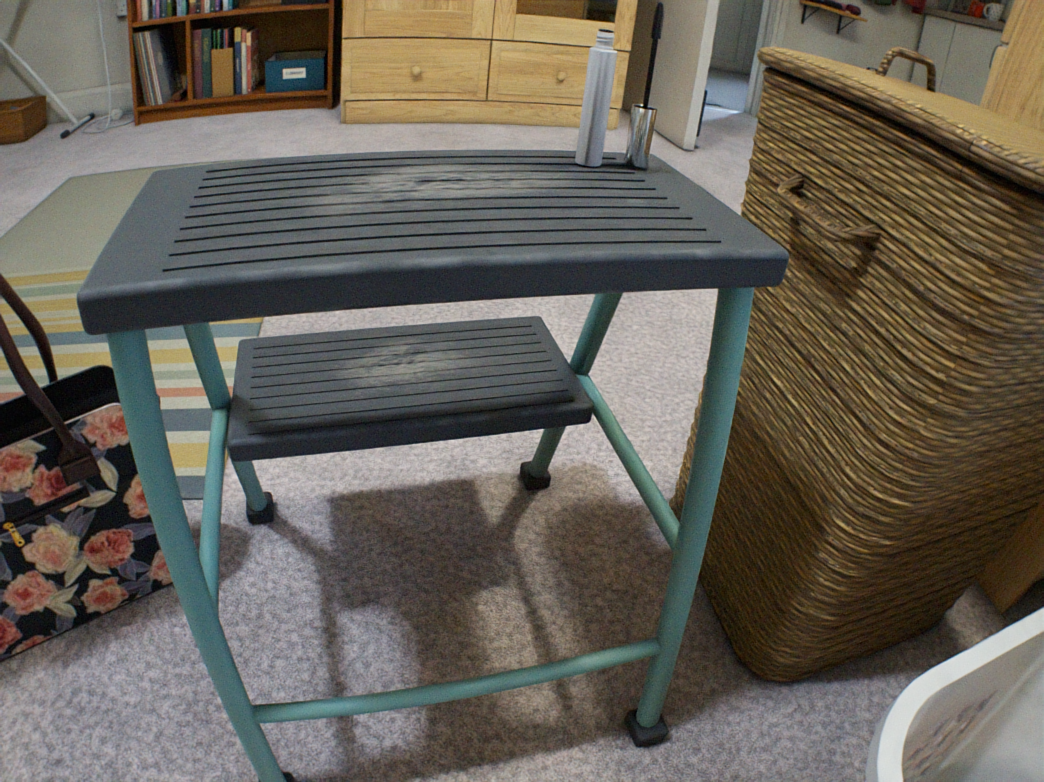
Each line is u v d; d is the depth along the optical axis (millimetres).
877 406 416
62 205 1470
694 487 430
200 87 2200
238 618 606
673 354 1105
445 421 542
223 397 528
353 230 307
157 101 2157
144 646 552
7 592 470
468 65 2147
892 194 376
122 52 2249
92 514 519
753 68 3065
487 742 533
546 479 804
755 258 338
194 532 688
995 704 421
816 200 461
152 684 519
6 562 462
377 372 584
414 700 436
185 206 323
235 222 305
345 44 2005
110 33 2181
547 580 698
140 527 563
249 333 1030
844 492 458
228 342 1003
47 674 495
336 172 374
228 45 2158
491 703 568
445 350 625
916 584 531
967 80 2691
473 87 2200
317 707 417
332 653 592
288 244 289
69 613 531
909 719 316
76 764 433
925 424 385
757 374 573
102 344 962
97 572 542
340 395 553
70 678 499
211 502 448
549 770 514
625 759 527
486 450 864
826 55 2971
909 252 370
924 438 390
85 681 501
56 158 1853
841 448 459
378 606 646
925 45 2926
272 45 2421
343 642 604
